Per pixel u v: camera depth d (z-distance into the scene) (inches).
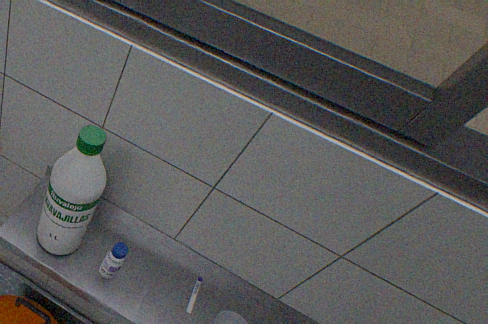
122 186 30.68
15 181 37.85
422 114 18.35
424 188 19.64
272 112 21.26
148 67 23.32
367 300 25.48
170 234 31.23
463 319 22.86
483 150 19.47
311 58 19.28
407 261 22.45
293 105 20.69
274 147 22.35
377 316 25.84
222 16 20.17
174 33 21.89
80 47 24.89
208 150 24.70
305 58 19.41
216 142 24.06
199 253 30.83
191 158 25.73
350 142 20.36
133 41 23.12
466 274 21.18
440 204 19.71
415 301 23.74
